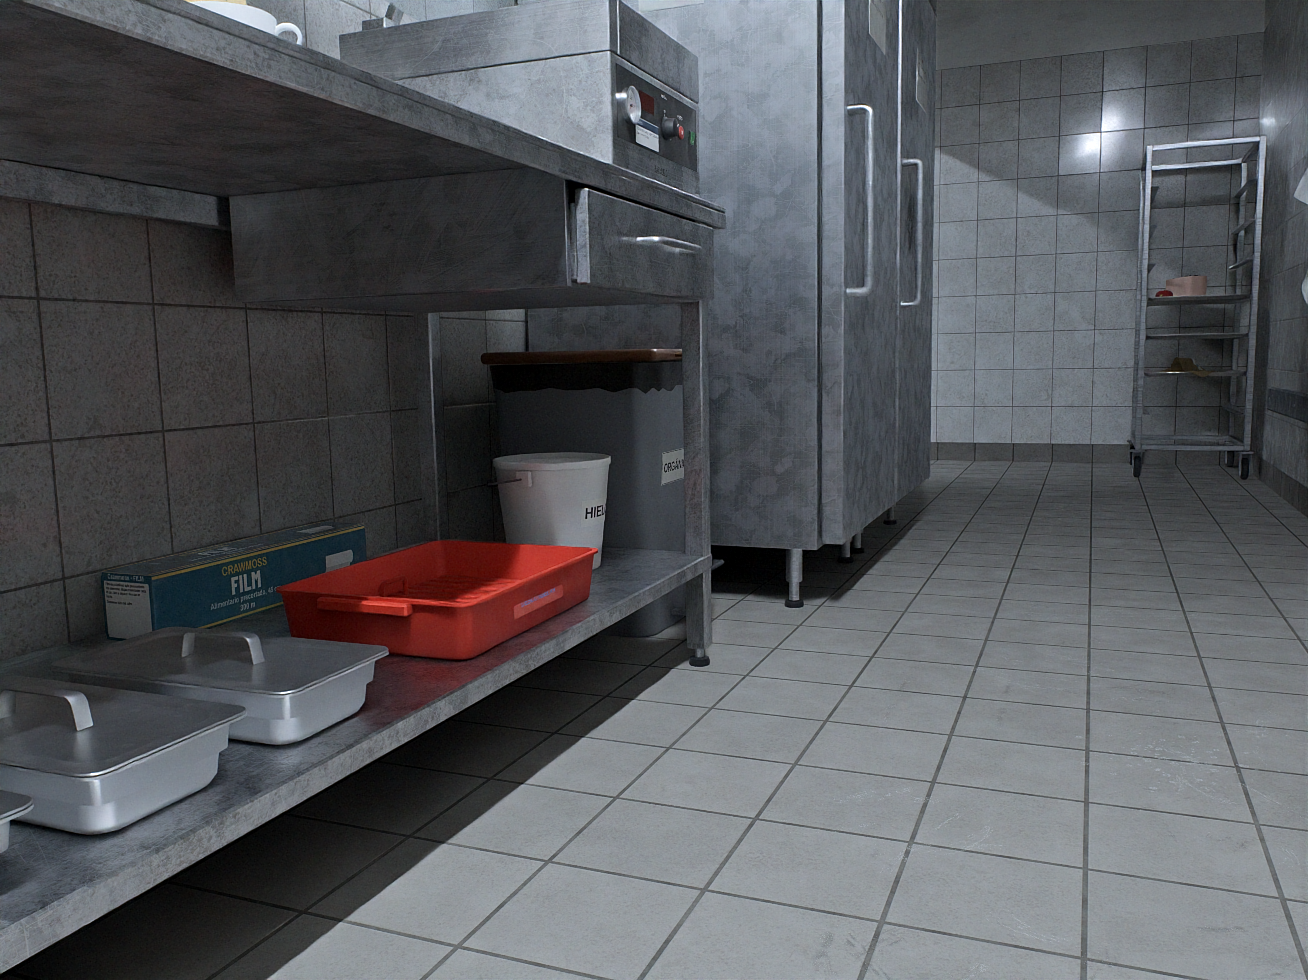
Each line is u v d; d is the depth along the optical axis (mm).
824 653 2161
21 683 1078
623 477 2245
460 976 1051
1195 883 1206
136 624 1481
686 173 1927
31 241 1483
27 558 1492
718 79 2424
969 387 5860
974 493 4548
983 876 1231
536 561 1744
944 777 1520
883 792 1472
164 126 1192
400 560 1710
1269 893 1180
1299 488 3894
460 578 1764
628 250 1596
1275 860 1256
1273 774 1507
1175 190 5363
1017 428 5792
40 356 1501
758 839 1336
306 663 1143
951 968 1049
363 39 1773
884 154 2780
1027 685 1929
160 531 1705
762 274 2442
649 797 1470
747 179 2428
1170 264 5413
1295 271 4114
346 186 1604
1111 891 1191
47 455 1516
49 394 1516
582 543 1901
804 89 2354
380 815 1429
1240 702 1815
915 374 3379
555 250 1486
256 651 1145
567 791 1496
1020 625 2351
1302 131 4066
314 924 1154
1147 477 4991
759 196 2422
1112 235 5497
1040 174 5590
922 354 3504
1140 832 1335
